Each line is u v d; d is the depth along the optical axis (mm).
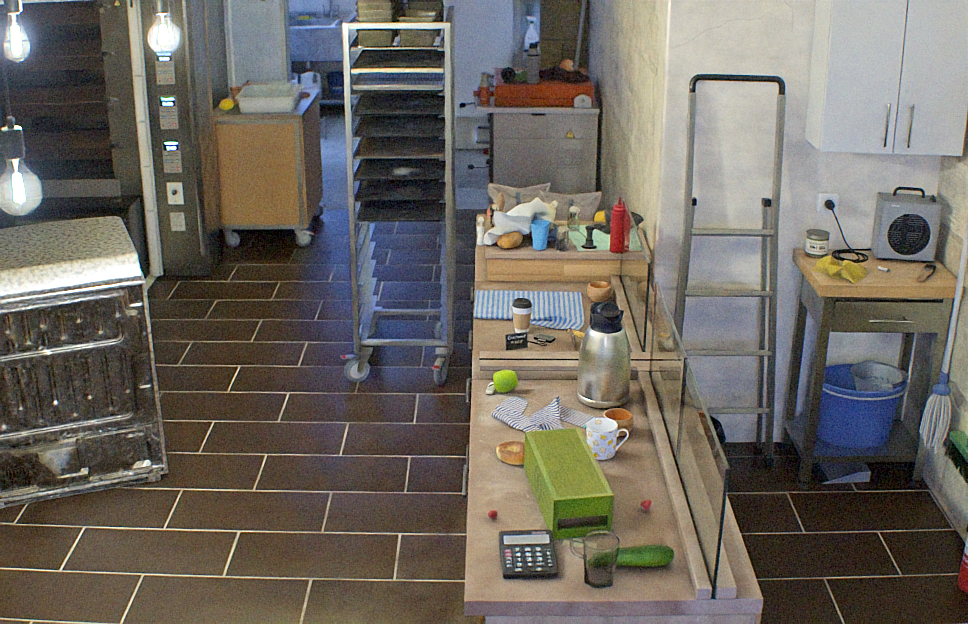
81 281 4241
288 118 7082
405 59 5186
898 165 4509
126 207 6495
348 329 6170
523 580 2512
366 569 4106
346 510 4478
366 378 5601
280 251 7367
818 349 4374
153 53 6383
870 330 4328
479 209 8222
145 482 4659
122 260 4322
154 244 6810
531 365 3495
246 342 6006
